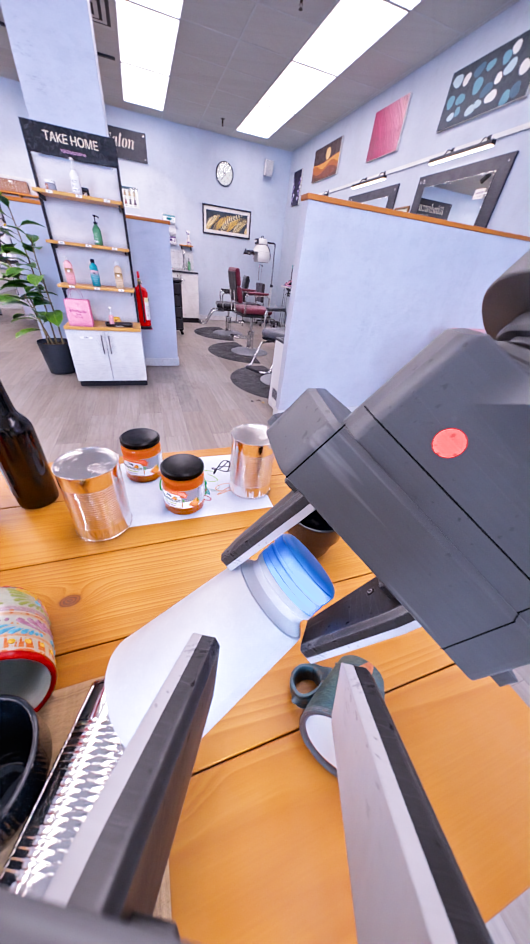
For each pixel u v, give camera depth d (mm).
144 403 2678
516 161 2496
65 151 2185
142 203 5527
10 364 3193
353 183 4278
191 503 453
